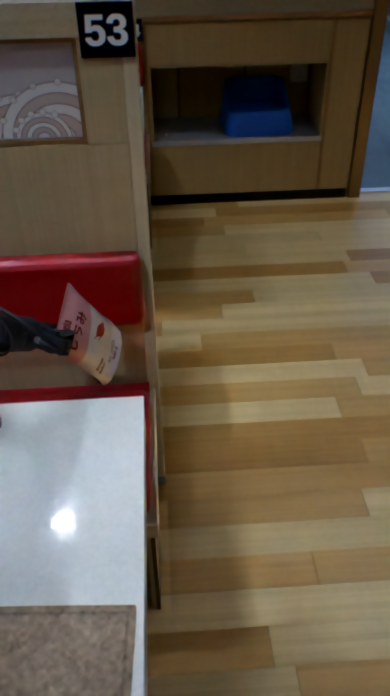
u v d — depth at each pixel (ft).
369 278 8.768
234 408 6.777
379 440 6.385
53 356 4.992
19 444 3.280
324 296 8.434
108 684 2.319
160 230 9.952
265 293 8.510
